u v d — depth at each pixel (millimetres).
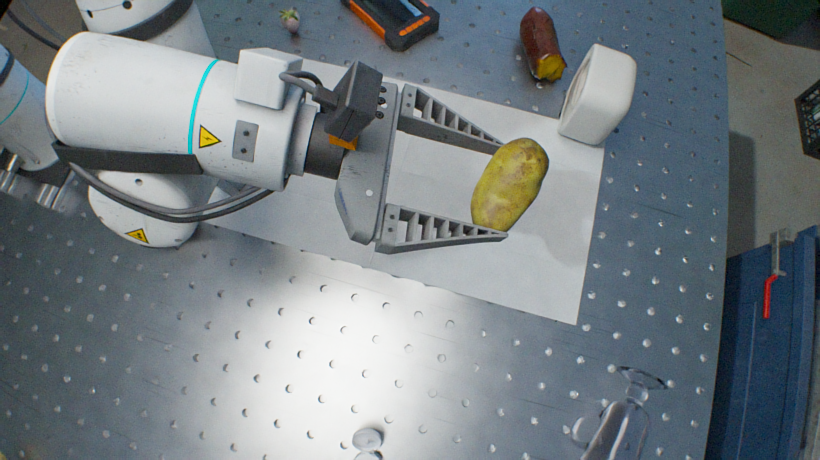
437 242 353
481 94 724
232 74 299
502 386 581
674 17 783
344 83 288
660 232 649
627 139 696
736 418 796
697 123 710
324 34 748
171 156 301
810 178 1690
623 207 660
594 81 574
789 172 1694
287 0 772
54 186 626
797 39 1944
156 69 278
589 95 576
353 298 625
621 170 679
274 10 765
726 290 967
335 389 576
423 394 576
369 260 629
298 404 570
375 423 565
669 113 714
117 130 281
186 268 621
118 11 305
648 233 649
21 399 556
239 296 611
